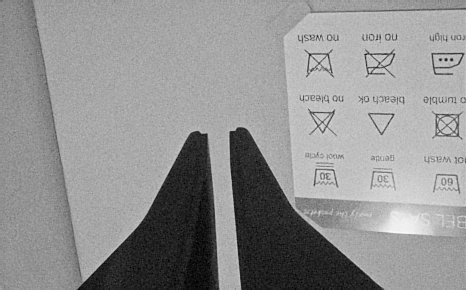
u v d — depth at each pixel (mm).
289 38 716
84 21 777
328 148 744
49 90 822
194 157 107
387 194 744
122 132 813
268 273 79
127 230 860
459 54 672
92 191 855
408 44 682
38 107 802
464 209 725
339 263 79
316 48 711
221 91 759
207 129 780
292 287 76
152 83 780
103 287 79
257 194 95
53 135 832
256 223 88
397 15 676
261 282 77
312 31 706
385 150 727
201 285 93
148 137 805
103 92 802
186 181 100
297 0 699
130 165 826
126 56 777
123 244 87
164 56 764
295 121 745
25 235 789
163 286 78
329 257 80
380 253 772
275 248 83
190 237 88
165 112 788
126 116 804
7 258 760
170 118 789
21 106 773
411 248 759
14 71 759
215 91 761
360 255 780
